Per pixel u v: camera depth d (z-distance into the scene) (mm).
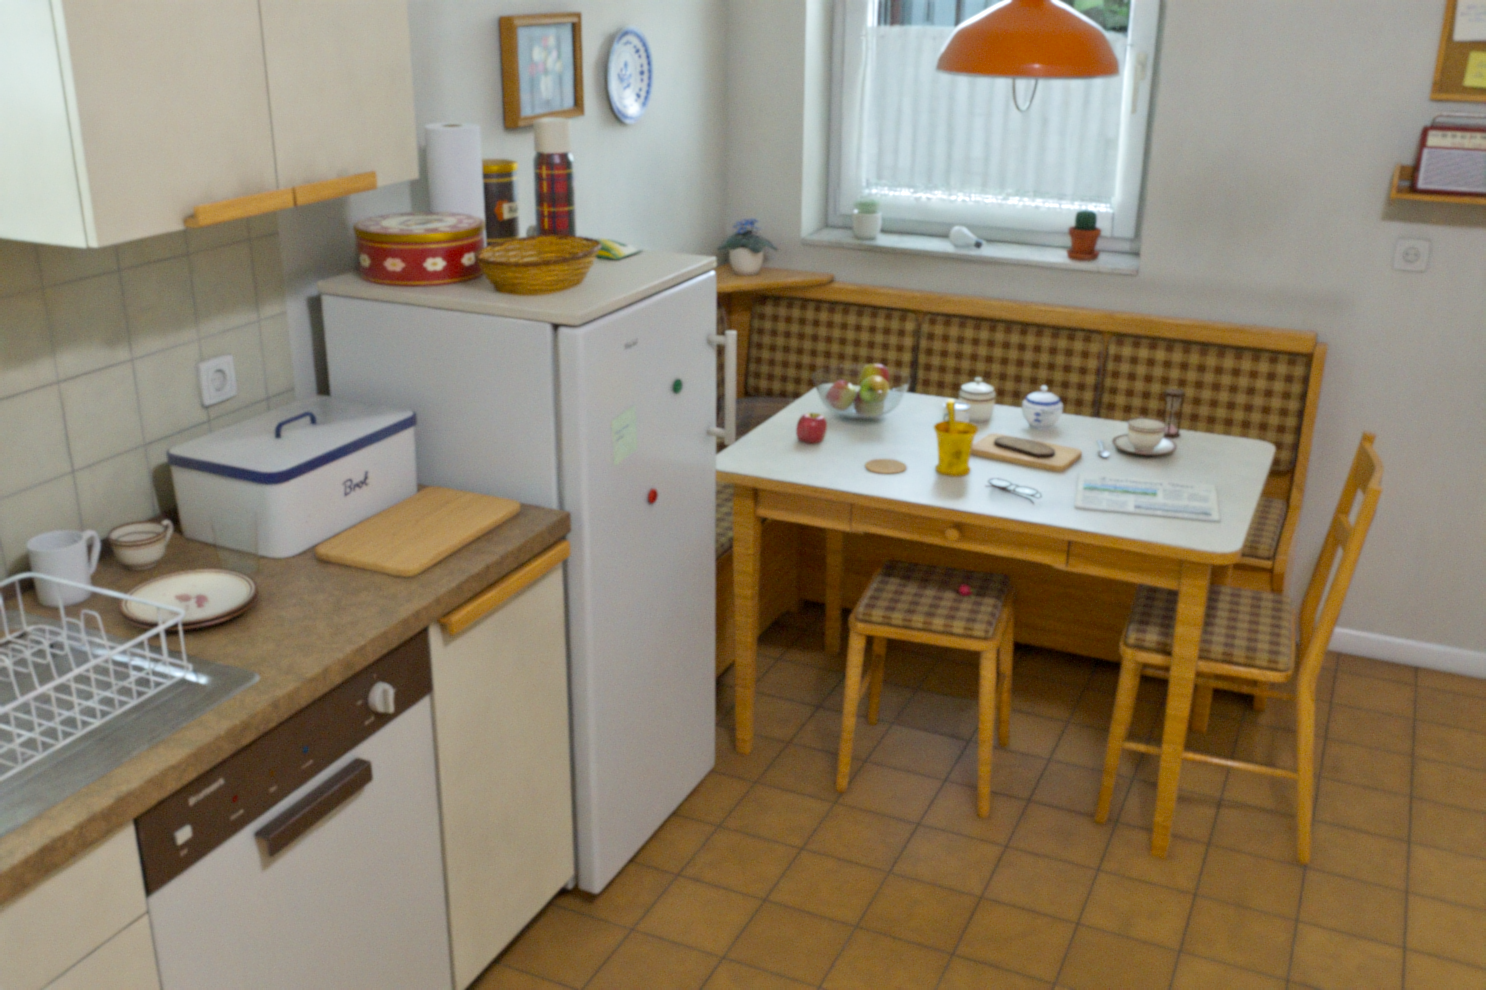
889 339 4256
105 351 2344
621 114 3699
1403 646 3958
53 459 2284
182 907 1869
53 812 1677
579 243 2766
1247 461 3270
